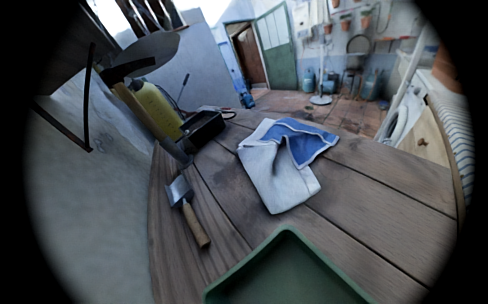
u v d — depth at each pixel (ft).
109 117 0.858
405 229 0.285
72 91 0.463
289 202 0.609
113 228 0.349
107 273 0.207
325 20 2.959
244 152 0.940
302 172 0.709
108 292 0.168
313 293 0.297
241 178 0.881
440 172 0.302
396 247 0.268
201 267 0.512
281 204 0.604
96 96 0.781
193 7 1.934
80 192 0.294
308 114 5.730
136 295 0.227
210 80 3.355
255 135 1.095
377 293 0.206
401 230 0.293
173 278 0.337
